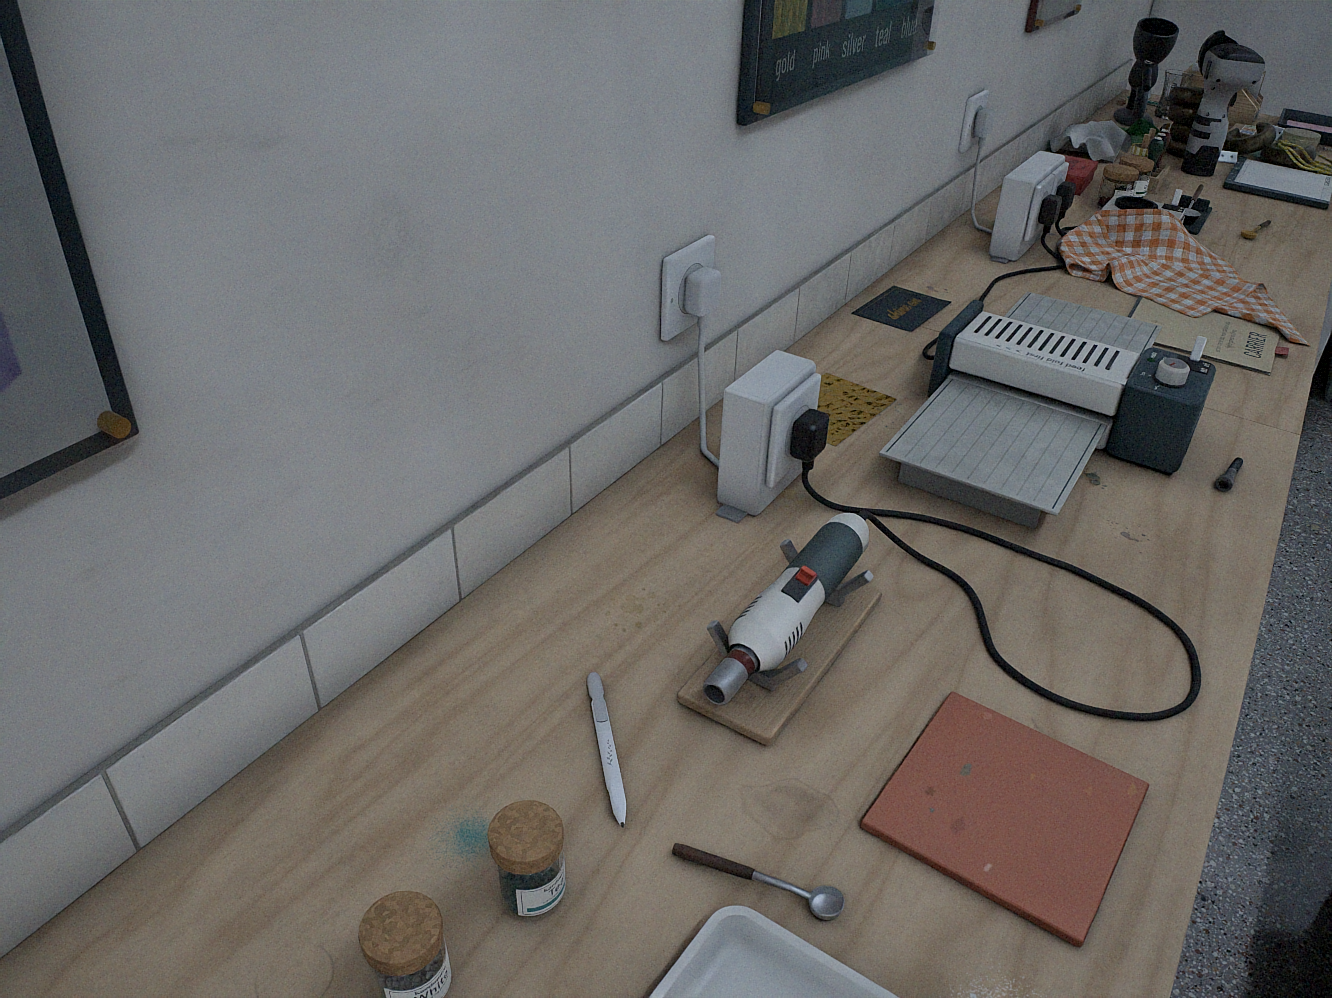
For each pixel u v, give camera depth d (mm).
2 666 509
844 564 795
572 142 765
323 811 653
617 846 640
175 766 623
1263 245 1634
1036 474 951
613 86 784
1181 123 2040
